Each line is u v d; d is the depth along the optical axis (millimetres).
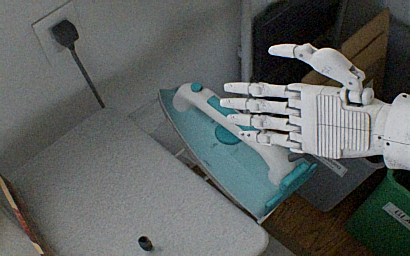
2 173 897
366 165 1145
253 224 747
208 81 1275
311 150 504
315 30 1374
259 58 1252
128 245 732
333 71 444
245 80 1289
